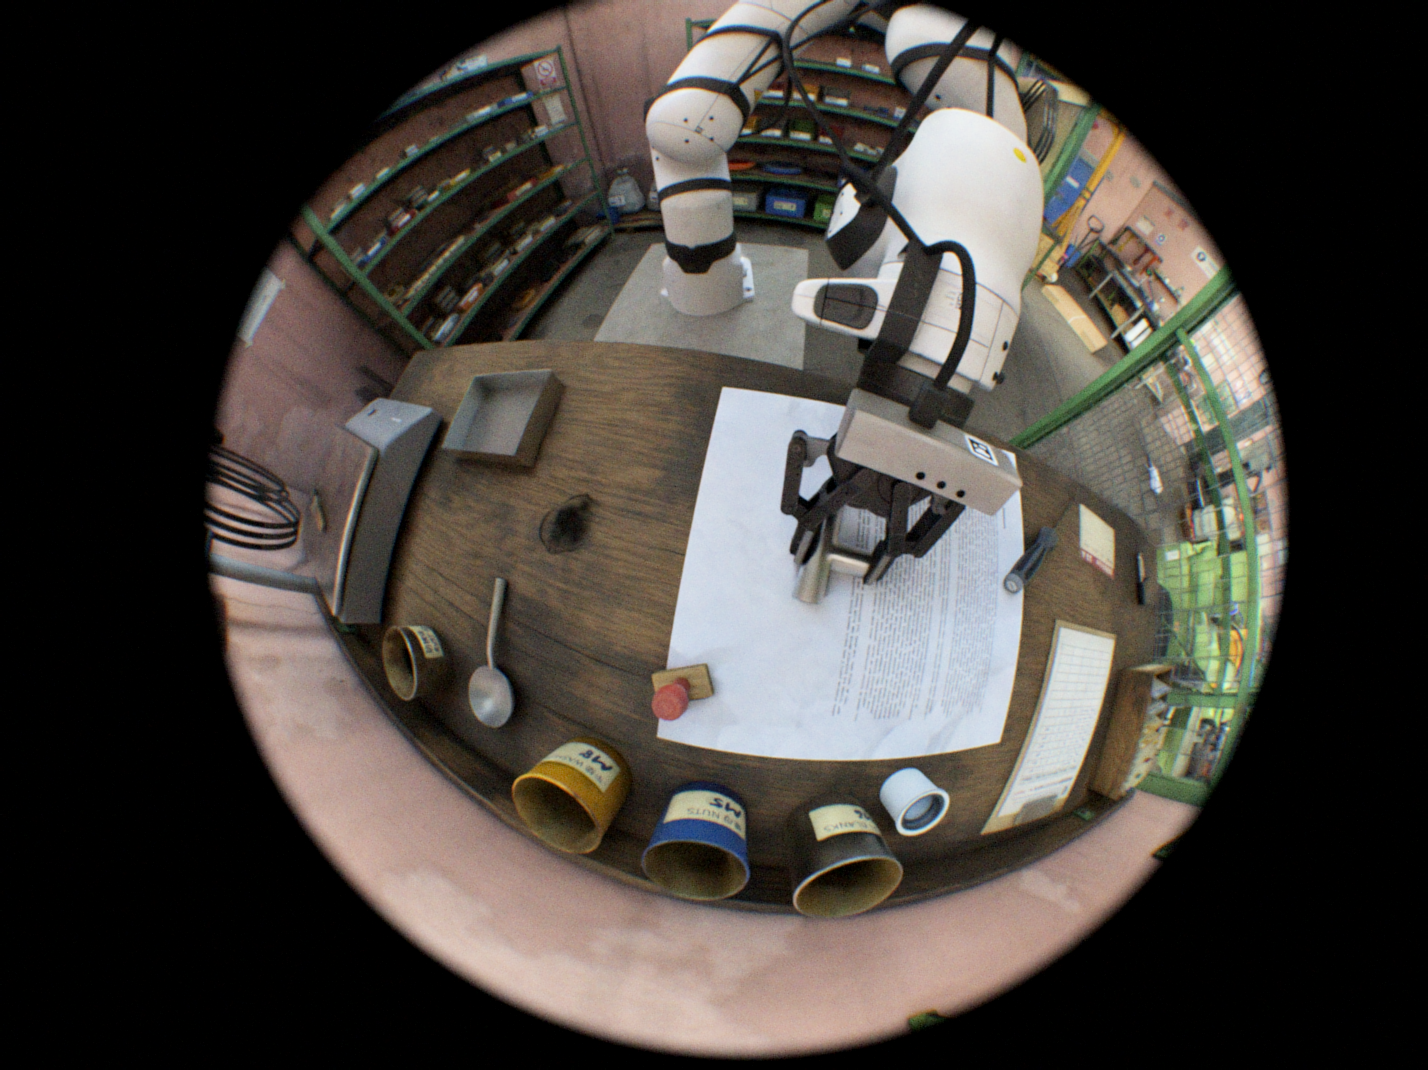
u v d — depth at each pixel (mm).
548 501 279
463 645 238
